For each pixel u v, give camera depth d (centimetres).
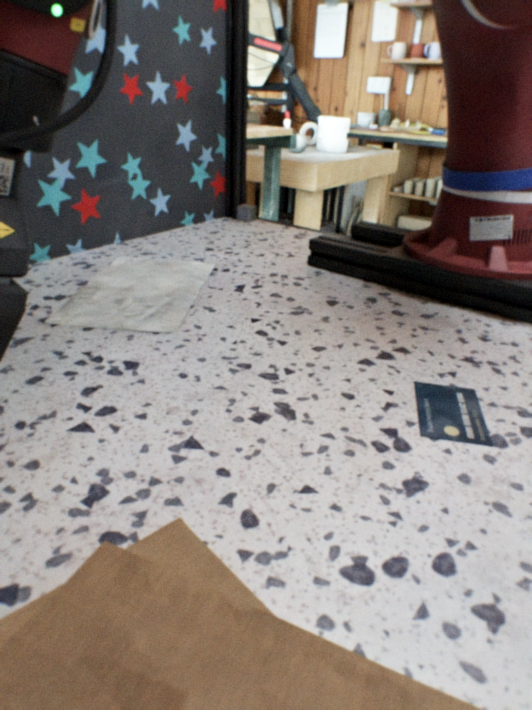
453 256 63.8
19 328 53.8
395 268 68.2
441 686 23.1
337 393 44.9
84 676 22.5
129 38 73.7
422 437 39.6
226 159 97.0
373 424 40.9
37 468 34.8
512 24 48.9
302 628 25.0
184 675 22.8
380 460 37.0
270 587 27.3
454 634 25.3
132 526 30.6
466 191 61.4
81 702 21.5
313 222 181.6
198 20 82.5
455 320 60.4
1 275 34.8
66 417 40.1
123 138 78.0
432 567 28.8
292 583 27.5
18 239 35.0
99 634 24.3
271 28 338.5
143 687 22.2
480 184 59.8
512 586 27.9
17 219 35.3
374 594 27.1
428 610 26.4
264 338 54.0
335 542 30.1
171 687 22.3
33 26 30.0
